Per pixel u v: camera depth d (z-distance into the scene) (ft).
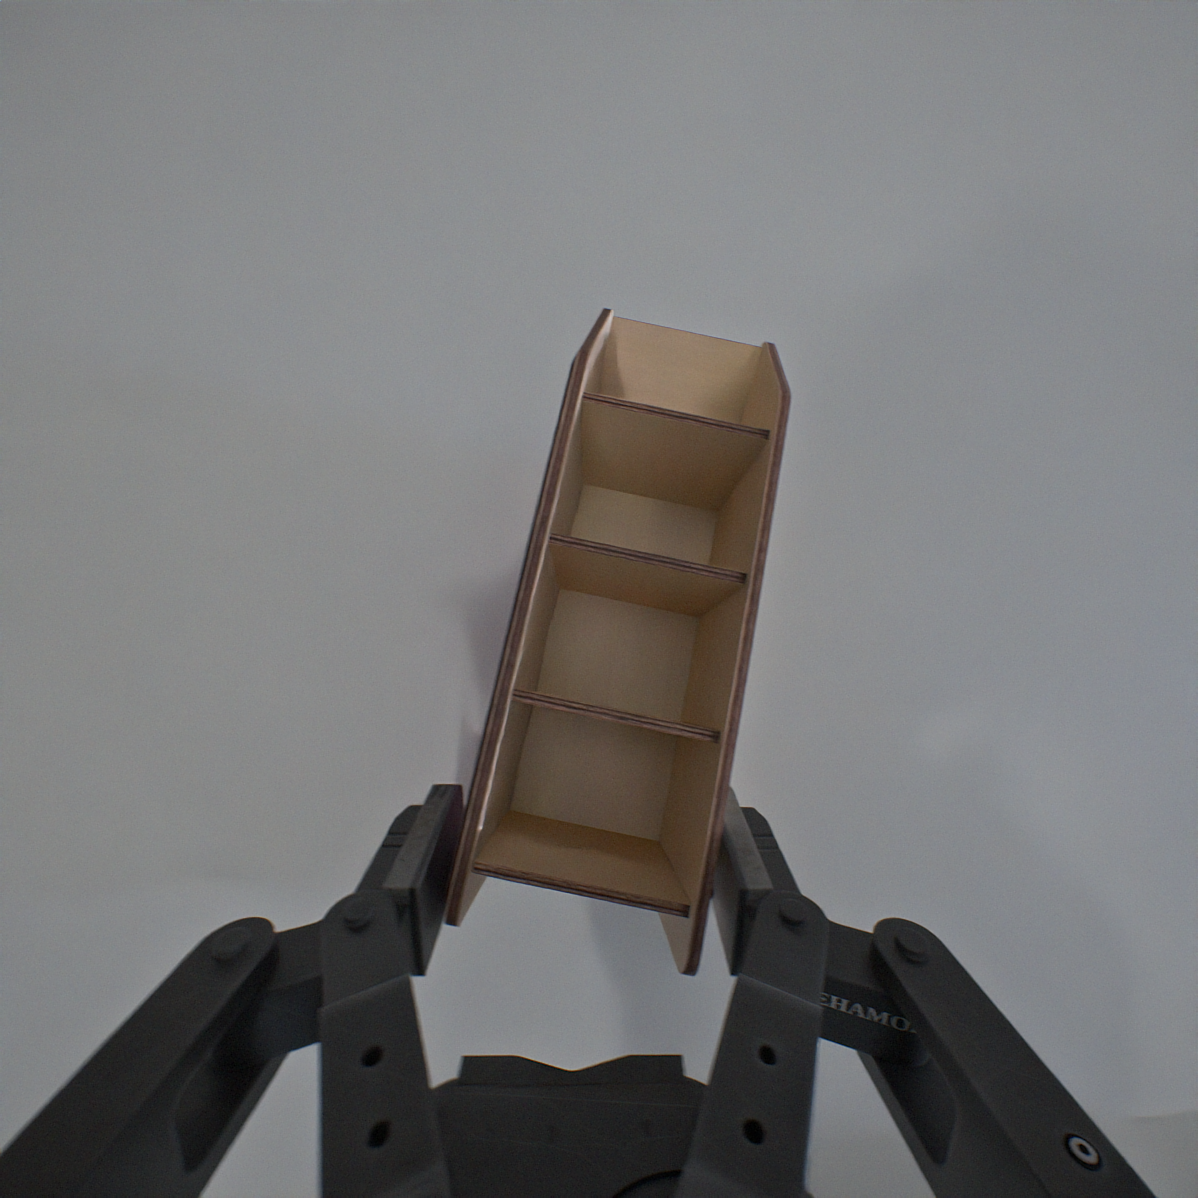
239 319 0.701
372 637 0.639
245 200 0.729
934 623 0.664
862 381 0.715
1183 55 0.819
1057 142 0.786
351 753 0.617
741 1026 0.243
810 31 0.805
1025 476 0.700
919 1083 0.296
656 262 0.734
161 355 0.689
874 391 0.713
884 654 0.656
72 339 0.688
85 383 0.679
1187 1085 0.589
